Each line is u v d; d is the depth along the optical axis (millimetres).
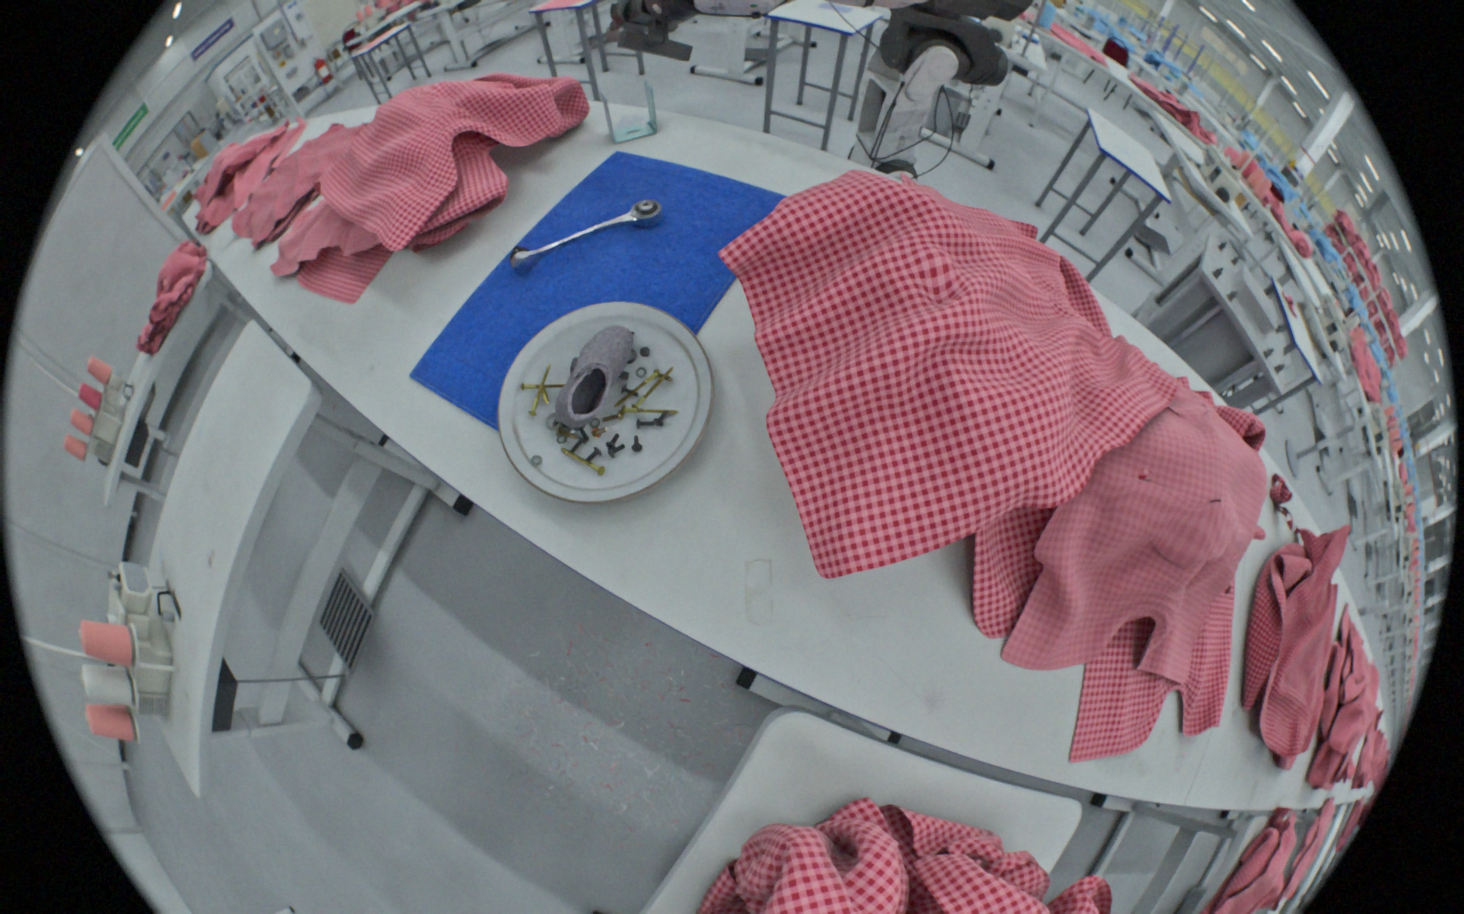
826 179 721
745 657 473
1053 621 454
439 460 544
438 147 549
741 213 678
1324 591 331
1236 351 654
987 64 559
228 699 480
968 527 400
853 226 441
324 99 2942
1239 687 400
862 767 429
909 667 467
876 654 473
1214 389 774
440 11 1861
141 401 633
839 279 443
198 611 434
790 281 485
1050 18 965
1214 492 320
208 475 529
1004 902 202
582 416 479
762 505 529
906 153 822
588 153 754
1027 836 377
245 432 560
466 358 590
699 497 531
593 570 503
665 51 494
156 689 301
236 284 719
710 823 408
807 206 431
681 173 716
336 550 922
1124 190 2003
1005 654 465
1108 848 829
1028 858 320
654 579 501
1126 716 415
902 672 465
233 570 479
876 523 422
